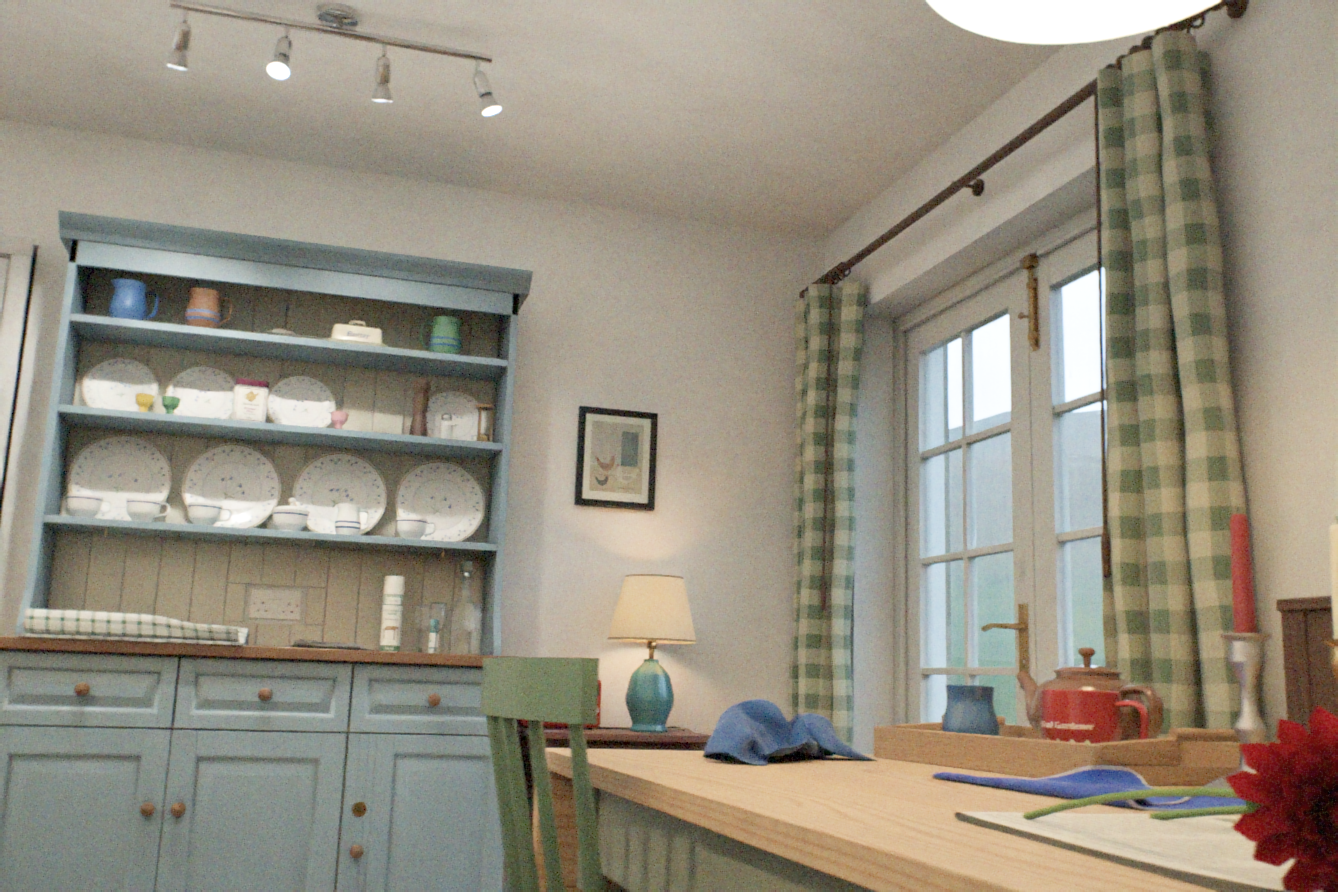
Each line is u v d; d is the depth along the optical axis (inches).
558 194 158.31
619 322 159.70
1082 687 61.73
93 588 135.68
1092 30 58.35
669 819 49.38
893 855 27.12
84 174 143.62
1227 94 95.88
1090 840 29.04
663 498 157.33
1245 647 49.62
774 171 148.97
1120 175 98.61
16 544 134.89
